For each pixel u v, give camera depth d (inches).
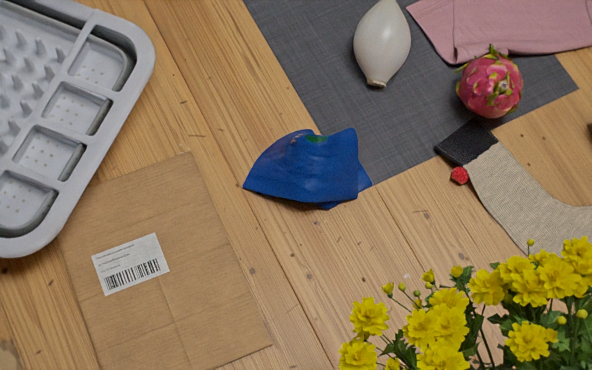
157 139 38.24
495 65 36.64
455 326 21.23
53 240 36.06
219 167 37.82
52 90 35.92
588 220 37.43
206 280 35.49
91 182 37.23
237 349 34.37
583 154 38.96
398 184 37.90
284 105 39.27
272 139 38.52
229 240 36.44
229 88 39.50
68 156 35.97
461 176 37.38
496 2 41.96
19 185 35.30
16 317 34.64
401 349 24.21
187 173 37.45
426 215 37.35
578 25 41.63
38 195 35.18
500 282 22.40
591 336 20.80
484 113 37.29
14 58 37.36
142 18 40.85
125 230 36.23
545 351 20.19
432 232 37.03
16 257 32.75
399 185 37.88
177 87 39.39
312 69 40.08
